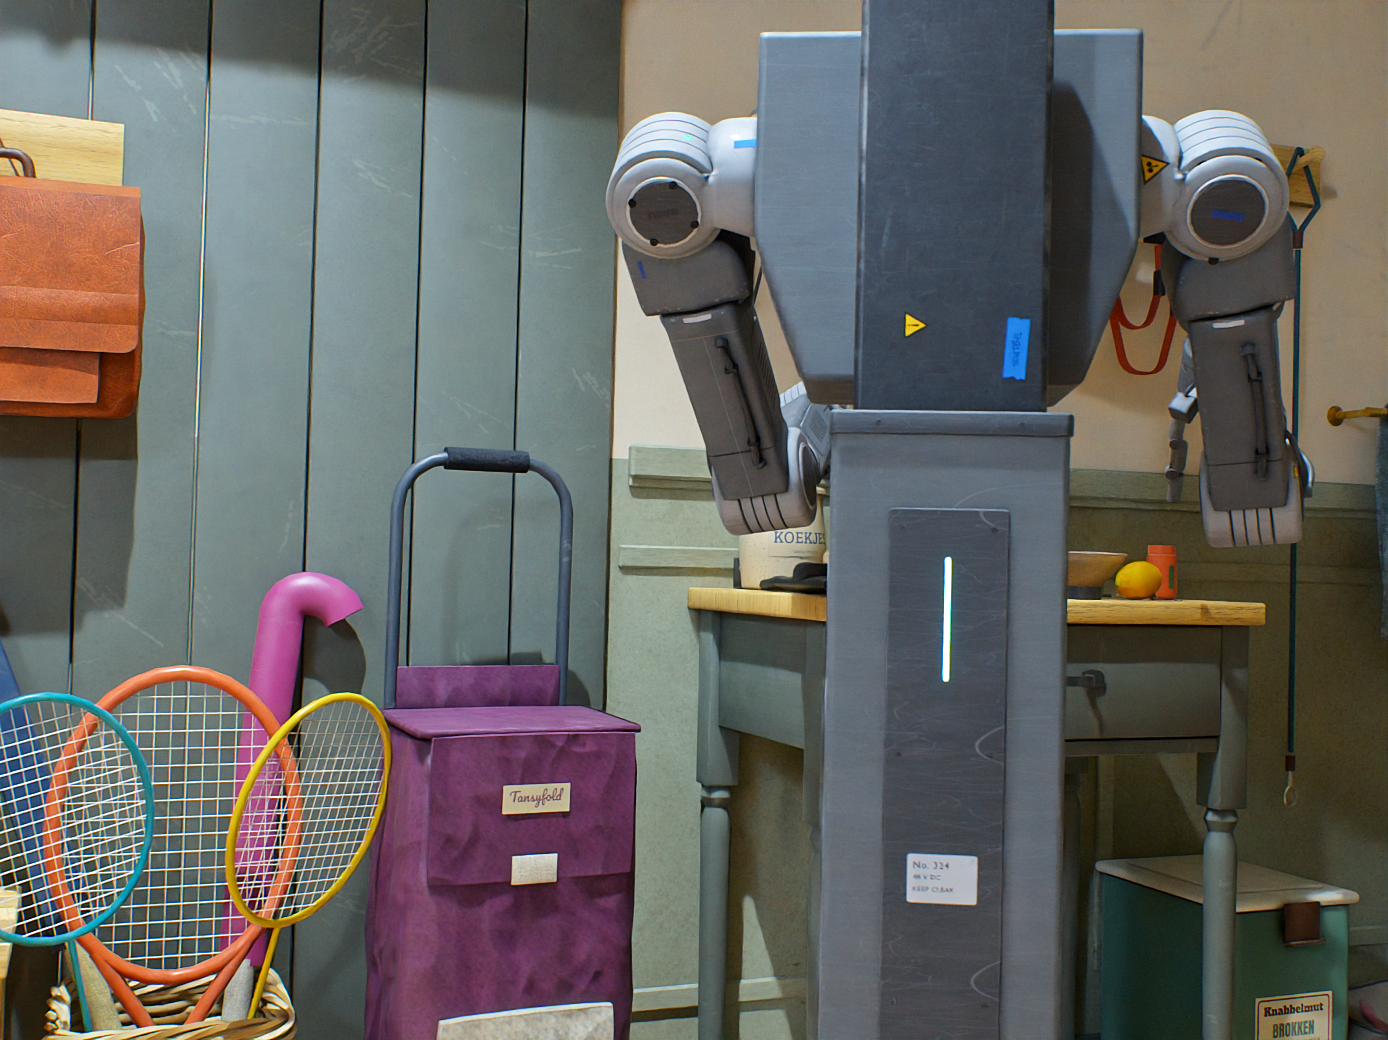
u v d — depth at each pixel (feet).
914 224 3.437
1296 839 8.032
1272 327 4.203
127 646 5.836
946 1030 3.323
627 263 4.257
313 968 6.077
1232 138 3.937
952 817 3.335
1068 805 7.270
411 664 6.242
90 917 5.537
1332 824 8.126
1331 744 8.132
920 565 3.357
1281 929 6.646
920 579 3.356
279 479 6.057
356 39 6.197
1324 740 8.114
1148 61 7.752
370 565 6.186
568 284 6.518
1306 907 6.639
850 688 3.372
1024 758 3.330
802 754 6.963
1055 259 3.744
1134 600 6.175
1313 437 8.118
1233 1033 6.553
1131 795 7.642
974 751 3.334
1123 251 3.728
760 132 3.827
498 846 5.271
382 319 6.219
